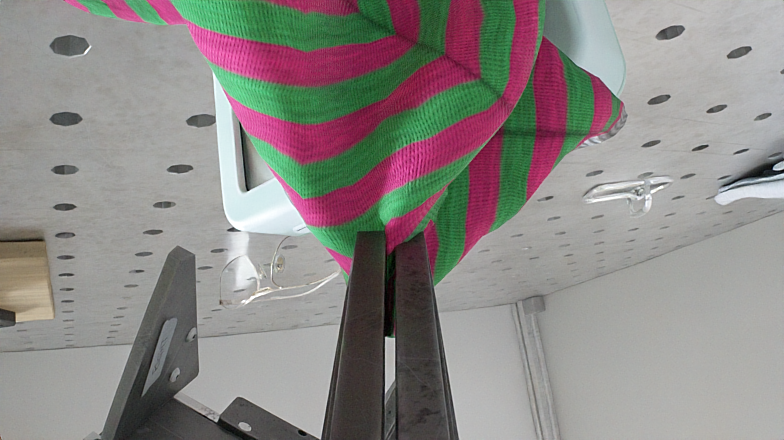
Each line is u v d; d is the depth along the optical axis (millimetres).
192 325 224
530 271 799
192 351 240
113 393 803
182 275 189
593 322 1010
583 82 110
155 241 392
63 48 182
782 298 720
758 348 749
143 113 230
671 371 873
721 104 325
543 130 109
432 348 71
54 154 246
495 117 96
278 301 690
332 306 804
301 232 179
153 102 223
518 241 595
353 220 104
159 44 189
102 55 187
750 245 761
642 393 920
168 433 220
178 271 184
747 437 757
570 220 546
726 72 283
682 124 348
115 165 269
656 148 384
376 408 60
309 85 93
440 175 97
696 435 831
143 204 324
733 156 434
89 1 157
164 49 192
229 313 715
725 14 227
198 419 243
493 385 1081
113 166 270
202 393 859
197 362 255
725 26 237
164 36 185
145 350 187
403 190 98
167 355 211
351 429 58
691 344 843
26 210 298
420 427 58
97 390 794
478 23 95
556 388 1087
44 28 166
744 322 769
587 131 112
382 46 105
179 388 246
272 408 898
